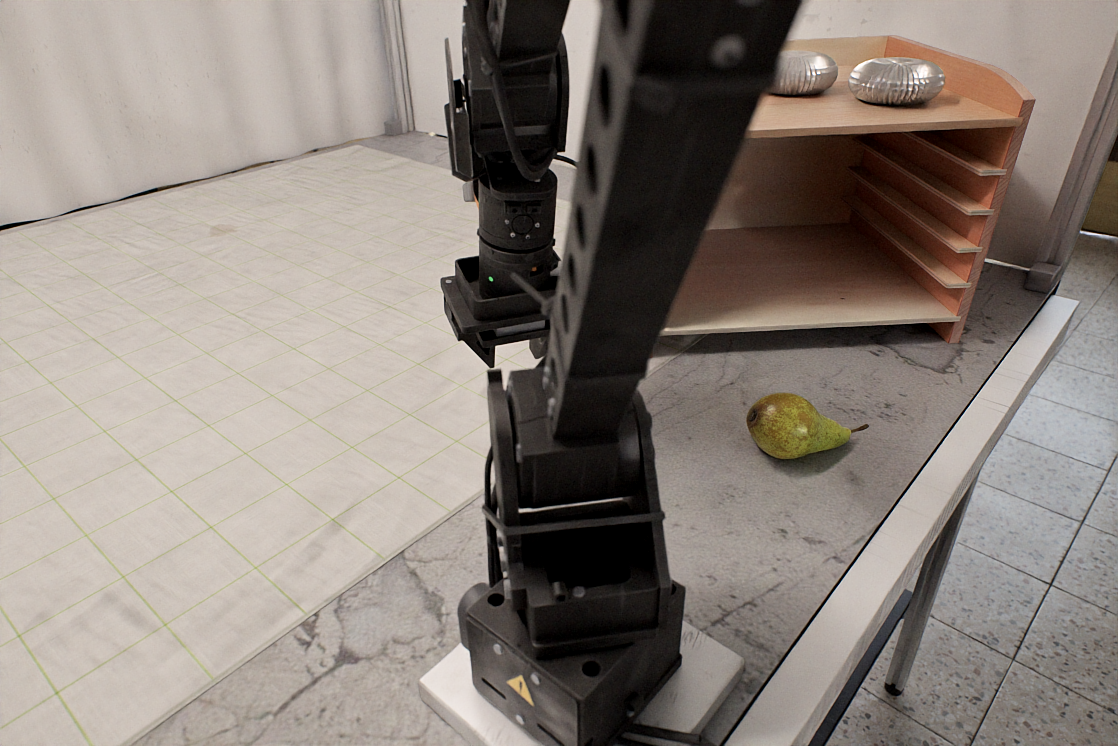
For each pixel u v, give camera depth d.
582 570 0.437
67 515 0.626
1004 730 1.322
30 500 0.643
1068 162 0.917
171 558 0.580
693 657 0.472
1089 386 2.220
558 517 0.436
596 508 0.440
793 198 1.030
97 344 0.874
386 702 0.471
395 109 1.656
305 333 0.885
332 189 1.343
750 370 0.793
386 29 1.574
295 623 0.524
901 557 0.568
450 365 0.815
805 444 0.635
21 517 0.625
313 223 1.198
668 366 0.804
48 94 1.202
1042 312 0.892
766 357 0.815
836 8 1.011
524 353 0.833
